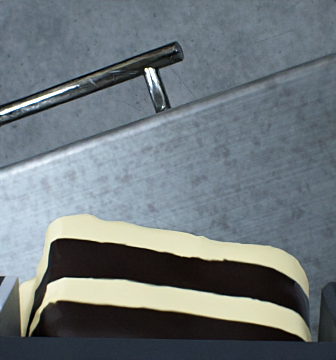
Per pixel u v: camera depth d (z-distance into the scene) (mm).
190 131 464
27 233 497
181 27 1395
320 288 454
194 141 464
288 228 455
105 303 231
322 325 245
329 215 448
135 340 185
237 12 1367
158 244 249
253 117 454
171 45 562
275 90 449
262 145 454
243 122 456
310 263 454
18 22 1472
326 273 452
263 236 459
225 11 1372
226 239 465
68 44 1451
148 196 475
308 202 451
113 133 477
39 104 591
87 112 1455
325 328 240
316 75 443
